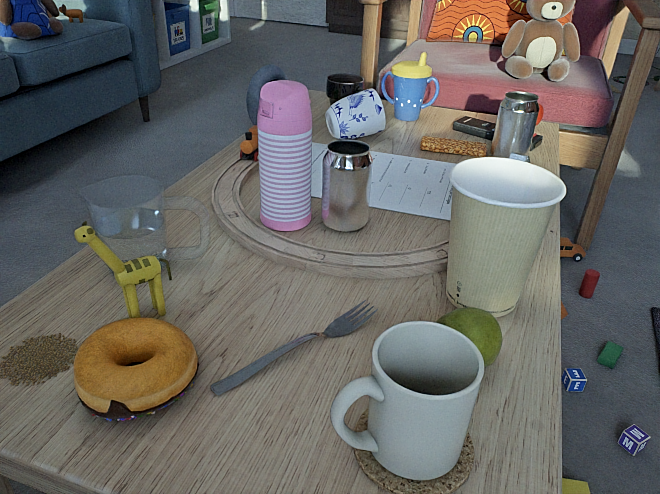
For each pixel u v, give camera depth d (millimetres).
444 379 452
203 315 591
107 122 2329
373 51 1494
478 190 618
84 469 428
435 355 447
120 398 441
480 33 1725
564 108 1409
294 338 564
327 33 4062
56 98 1798
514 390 513
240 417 476
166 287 631
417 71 1076
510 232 533
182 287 632
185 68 3103
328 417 479
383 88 1144
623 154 2213
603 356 1176
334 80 1148
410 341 442
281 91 661
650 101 2854
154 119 2379
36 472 434
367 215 748
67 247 1499
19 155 2009
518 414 489
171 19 3120
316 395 500
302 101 664
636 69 1308
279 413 481
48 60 1704
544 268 690
